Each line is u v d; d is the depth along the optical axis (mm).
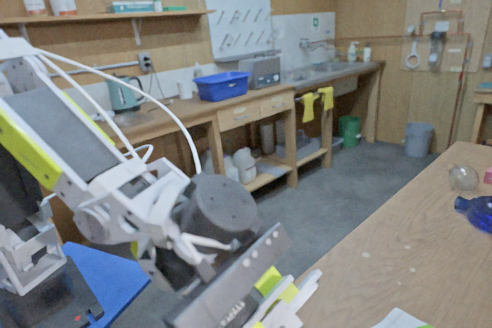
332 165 2917
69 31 1718
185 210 270
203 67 2342
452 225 637
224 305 227
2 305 515
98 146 326
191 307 214
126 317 1526
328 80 2443
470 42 2464
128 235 277
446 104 2765
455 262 543
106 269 588
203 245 262
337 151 3219
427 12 2553
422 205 712
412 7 2695
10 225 410
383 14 2912
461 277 512
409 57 2856
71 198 299
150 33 2021
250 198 283
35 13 1501
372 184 2518
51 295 481
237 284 238
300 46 3005
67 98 332
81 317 478
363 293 500
